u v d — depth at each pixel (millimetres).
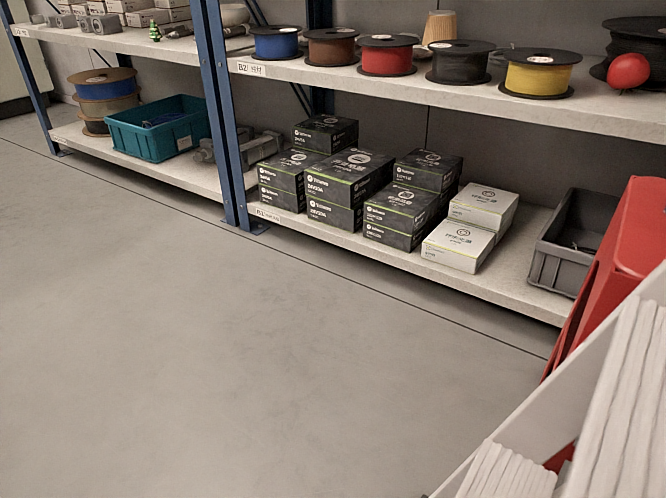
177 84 2018
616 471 248
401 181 1230
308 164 1304
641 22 904
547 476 502
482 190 1212
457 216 1178
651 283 356
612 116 735
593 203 1145
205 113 1729
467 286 1051
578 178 1237
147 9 1648
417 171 1188
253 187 1478
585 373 425
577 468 252
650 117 723
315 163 1309
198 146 1765
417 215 1103
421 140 1456
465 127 1354
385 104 1472
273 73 1094
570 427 464
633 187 639
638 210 587
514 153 1306
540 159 1272
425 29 1173
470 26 1220
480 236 1114
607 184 1203
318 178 1204
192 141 1729
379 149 1563
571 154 1220
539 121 801
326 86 1024
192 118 1689
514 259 1110
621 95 820
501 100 821
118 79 1792
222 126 1294
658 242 527
